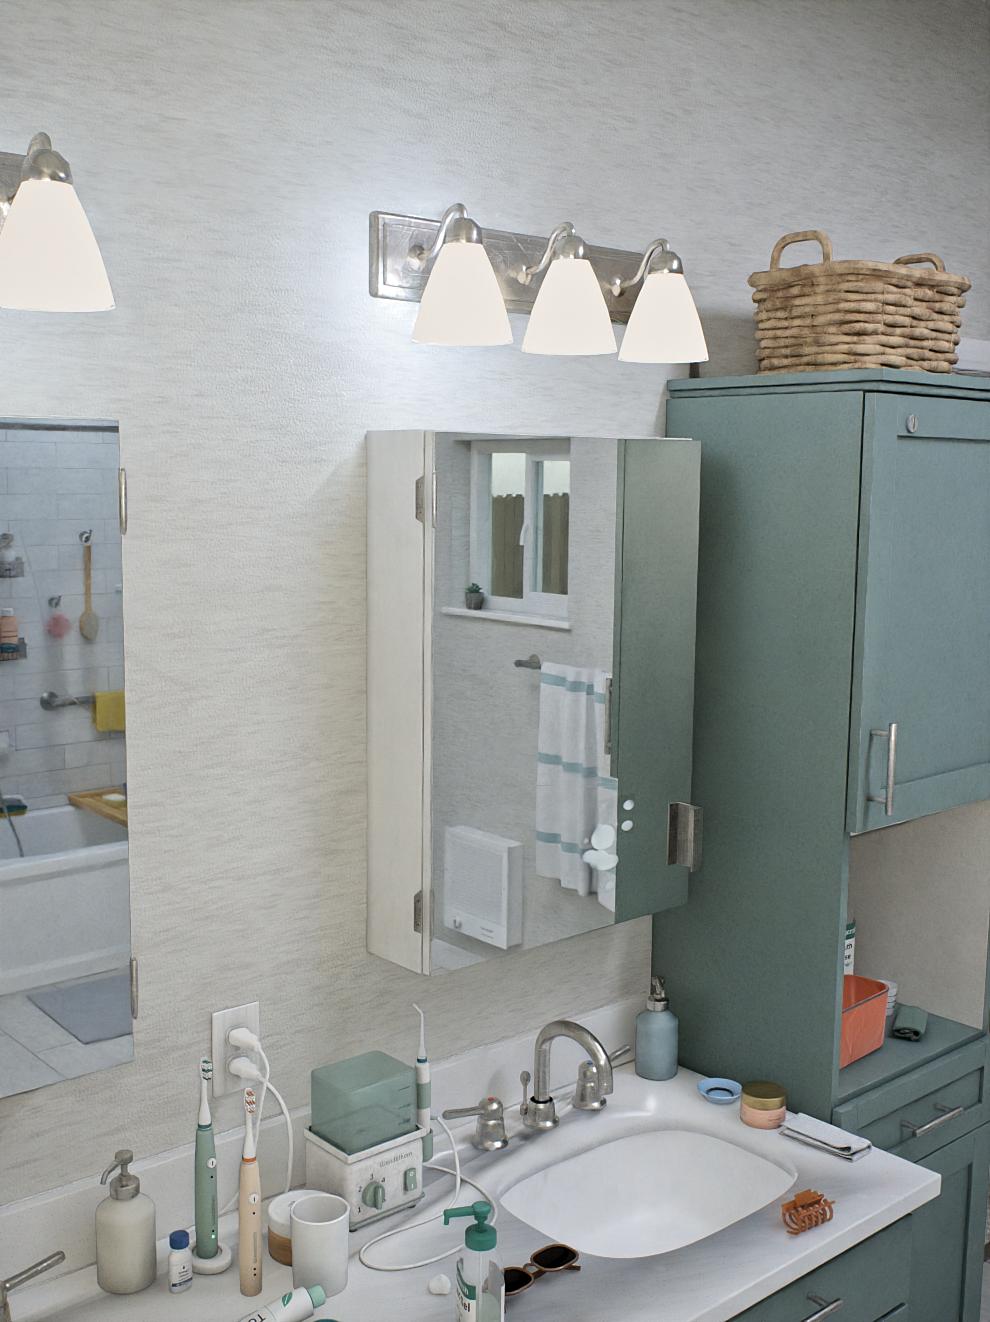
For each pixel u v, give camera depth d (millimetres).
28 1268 1578
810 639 2061
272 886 1844
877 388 1951
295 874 1866
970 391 2094
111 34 1580
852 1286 1870
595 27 2056
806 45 2372
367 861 1938
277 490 1786
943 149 2666
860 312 2056
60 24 1541
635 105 2125
